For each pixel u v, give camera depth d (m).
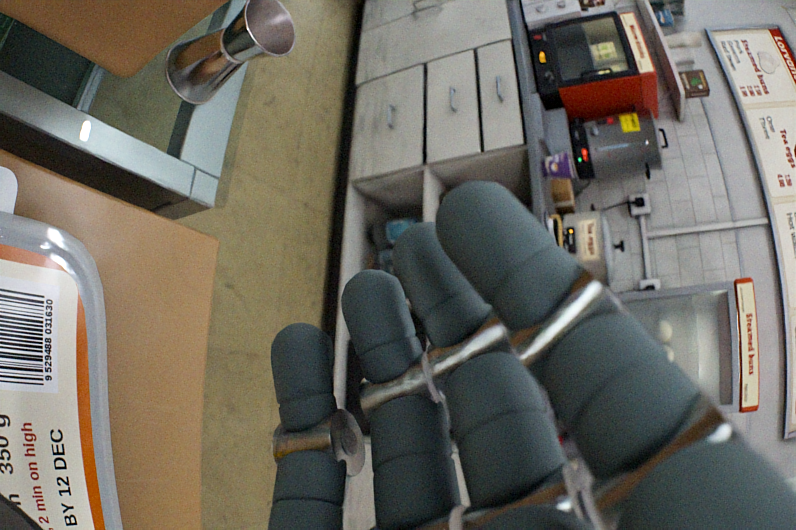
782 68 1.320
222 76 0.243
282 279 1.574
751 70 1.421
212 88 0.252
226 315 1.333
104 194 0.202
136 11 0.161
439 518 0.066
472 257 0.060
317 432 0.088
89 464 0.136
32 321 0.126
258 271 1.475
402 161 1.675
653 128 1.412
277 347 0.099
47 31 0.156
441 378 0.078
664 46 1.485
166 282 0.234
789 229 1.239
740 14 1.485
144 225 0.224
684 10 1.584
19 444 0.109
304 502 0.076
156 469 0.206
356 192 1.833
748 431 1.169
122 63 0.195
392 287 0.101
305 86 1.783
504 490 0.055
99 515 0.132
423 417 0.084
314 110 1.825
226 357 1.310
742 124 1.439
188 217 1.241
